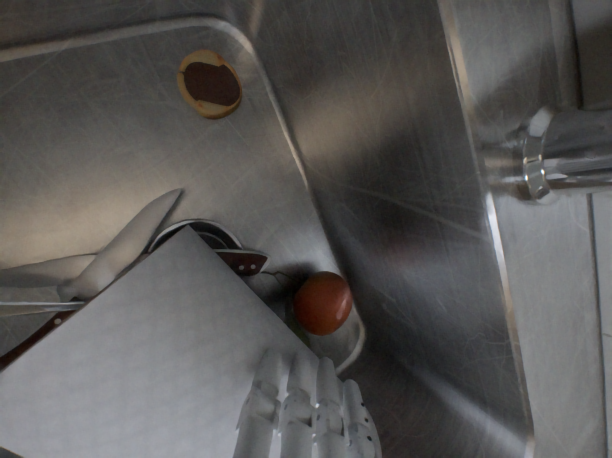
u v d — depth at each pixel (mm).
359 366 290
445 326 177
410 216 158
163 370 94
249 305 141
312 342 279
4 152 167
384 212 178
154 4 178
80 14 162
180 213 214
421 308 192
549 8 118
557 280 144
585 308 163
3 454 179
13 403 74
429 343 205
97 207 191
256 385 110
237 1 192
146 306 94
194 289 112
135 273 95
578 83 139
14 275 172
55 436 80
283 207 251
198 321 108
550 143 106
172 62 202
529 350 139
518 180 116
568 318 155
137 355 89
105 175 191
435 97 111
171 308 101
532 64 116
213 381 105
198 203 219
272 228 248
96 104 185
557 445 168
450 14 93
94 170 188
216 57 206
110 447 86
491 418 176
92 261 185
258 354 126
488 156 108
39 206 177
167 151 206
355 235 228
